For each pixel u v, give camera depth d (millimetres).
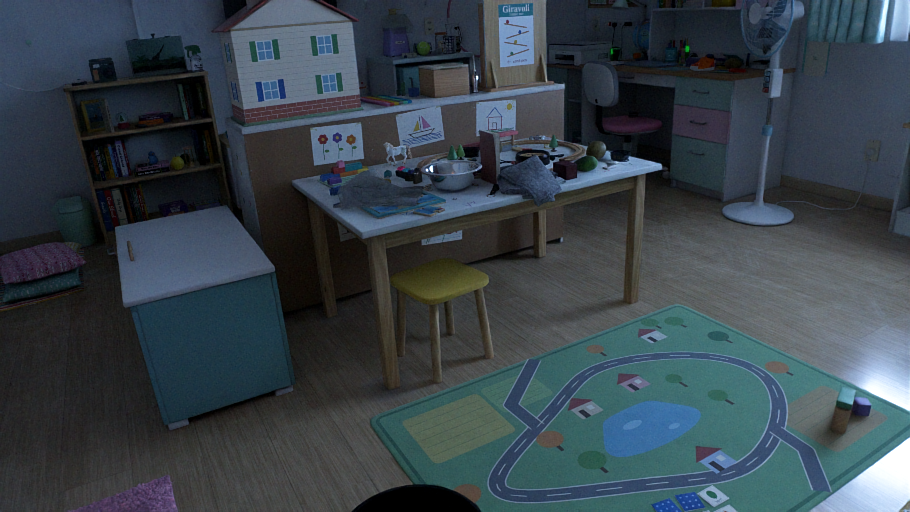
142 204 3617
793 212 3418
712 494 1507
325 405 1973
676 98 3753
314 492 1609
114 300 2832
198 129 3882
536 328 2364
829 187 3618
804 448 1638
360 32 4236
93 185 3429
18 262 2844
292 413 1942
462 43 4640
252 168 2304
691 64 3873
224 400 1935
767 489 1511
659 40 4286
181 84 3594
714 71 3597
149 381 2160
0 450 1826
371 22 4252
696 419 1788
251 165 2299
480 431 1802
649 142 4828
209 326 1840
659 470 1603
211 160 3794
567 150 2573
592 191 2223
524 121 2845
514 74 2842
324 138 2406
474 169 2134
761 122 3610
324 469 1691
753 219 3273
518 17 2761
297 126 2340
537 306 2535
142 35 3581
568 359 2137
